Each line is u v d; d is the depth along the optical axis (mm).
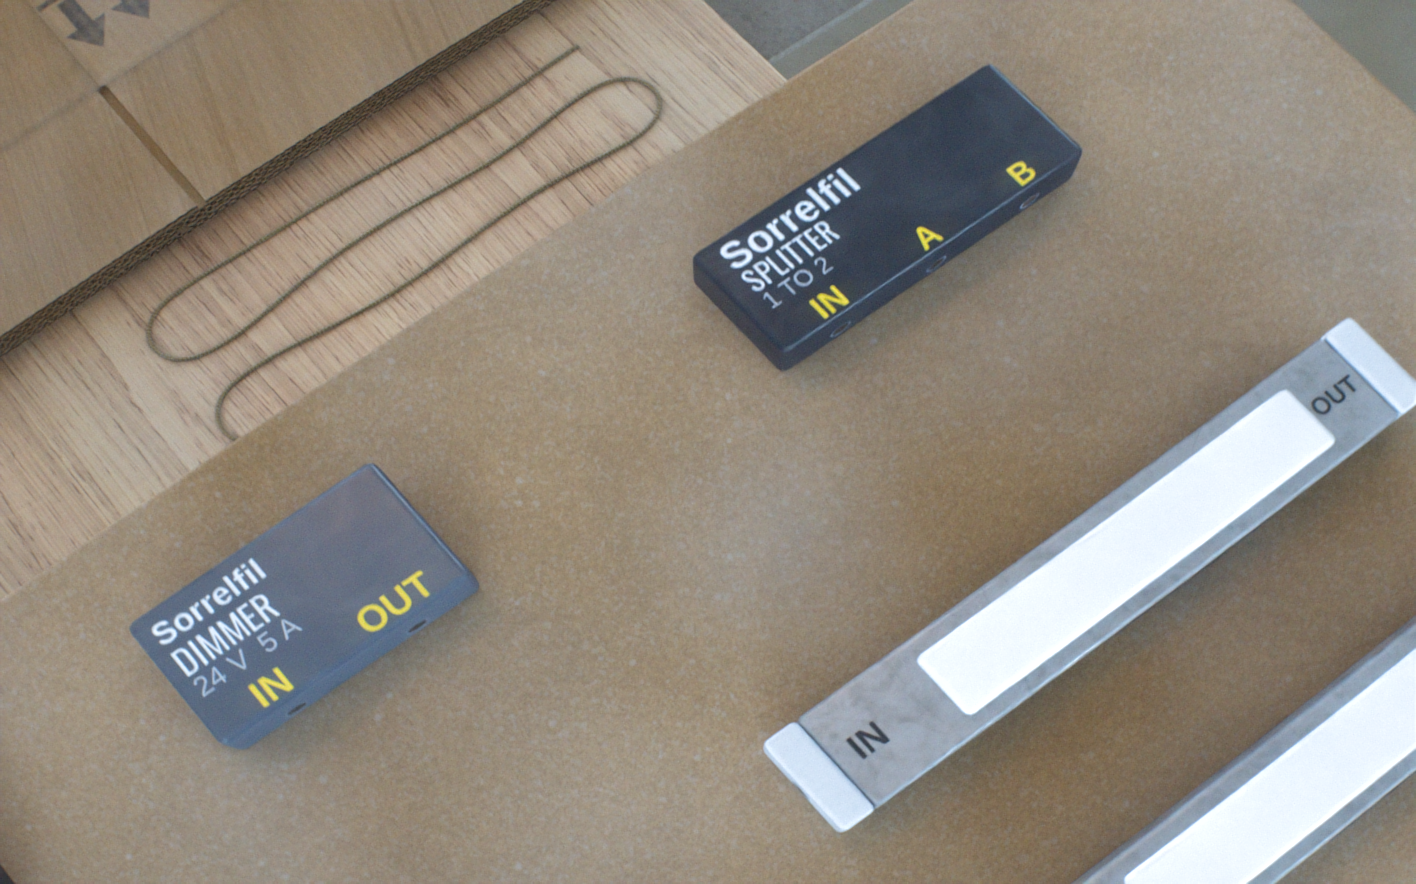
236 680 515
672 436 557
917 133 558
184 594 522
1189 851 499
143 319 1027
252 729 514
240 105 1037
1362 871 518
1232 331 564
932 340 564
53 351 1023
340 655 516
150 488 1000
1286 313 565
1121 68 589
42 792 530
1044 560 527
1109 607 519
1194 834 500
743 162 582
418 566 523
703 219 577
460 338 567
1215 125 583
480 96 1062
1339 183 577
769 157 582
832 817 507
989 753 529
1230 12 595
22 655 542
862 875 520
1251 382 559
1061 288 568
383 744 533
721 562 546
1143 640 538
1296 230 573
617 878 521
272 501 554
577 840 524
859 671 537
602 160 1049
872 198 552
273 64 1044
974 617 519
